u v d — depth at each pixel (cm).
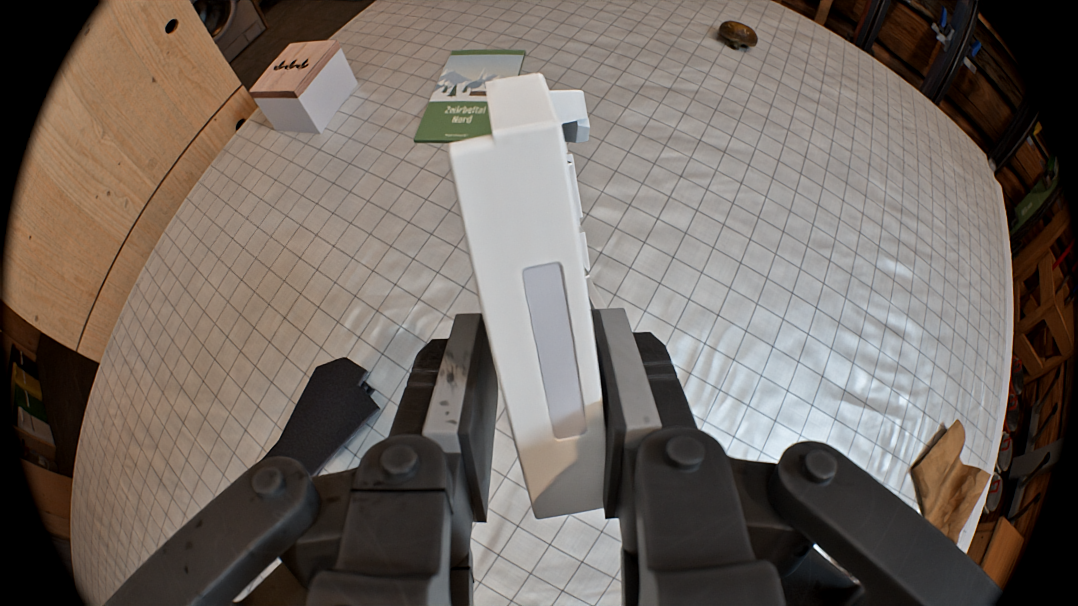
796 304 41.5
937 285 40.8
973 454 33.1
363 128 52.8
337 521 5.2
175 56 40.5
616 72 53.2
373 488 5.2
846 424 37.1
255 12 187.3
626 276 43.6
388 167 50.1
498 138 5.3
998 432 33.2
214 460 39.6
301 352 43.2
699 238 44.5
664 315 42.1
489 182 5.5
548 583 34.8
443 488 5.2
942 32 47.4
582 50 55.1
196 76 46.9
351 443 39.8
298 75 45.9
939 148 48.2
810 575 5.3
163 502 37.7
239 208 50.5
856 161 47.2
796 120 49.6
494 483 38.1
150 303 47.2
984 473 27.9
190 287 47.2
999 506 77.3
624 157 48.3
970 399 35.5
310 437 38.1
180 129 49.9
